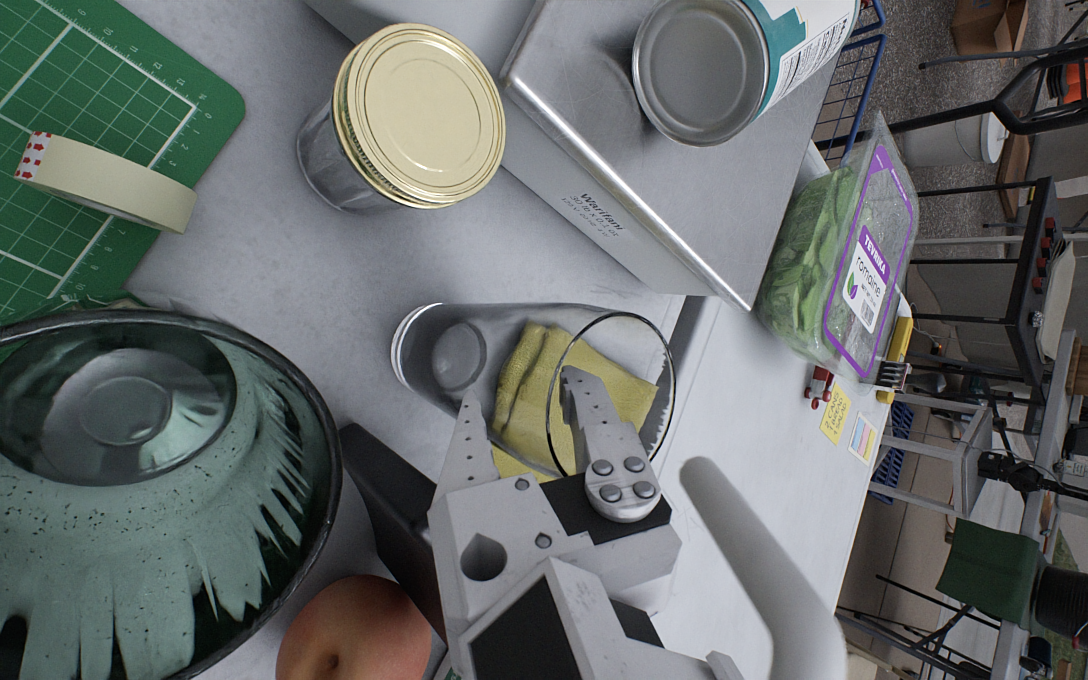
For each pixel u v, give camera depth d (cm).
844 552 82.8
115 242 23.4
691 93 26.5
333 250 29.6
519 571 12.5
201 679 27.4
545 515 14.0
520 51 23.8
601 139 27.1
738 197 35.6
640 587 13.3
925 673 407.6
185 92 24.5
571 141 26.3
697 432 54.0
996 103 89.4
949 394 307.1
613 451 15.7
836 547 80.5
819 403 71.8
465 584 12.2
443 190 21.7
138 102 23.4
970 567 217.3
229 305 26.6
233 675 28.4
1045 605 212.7
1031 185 183.1
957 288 287.9
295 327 28.7
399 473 23.6
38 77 21.4
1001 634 204.2
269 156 27.1
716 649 60.5
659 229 31.4
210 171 25.6
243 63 26.0
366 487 23.8
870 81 108.2
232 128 25.8
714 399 55.4
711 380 54.7
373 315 31.4
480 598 11.9
